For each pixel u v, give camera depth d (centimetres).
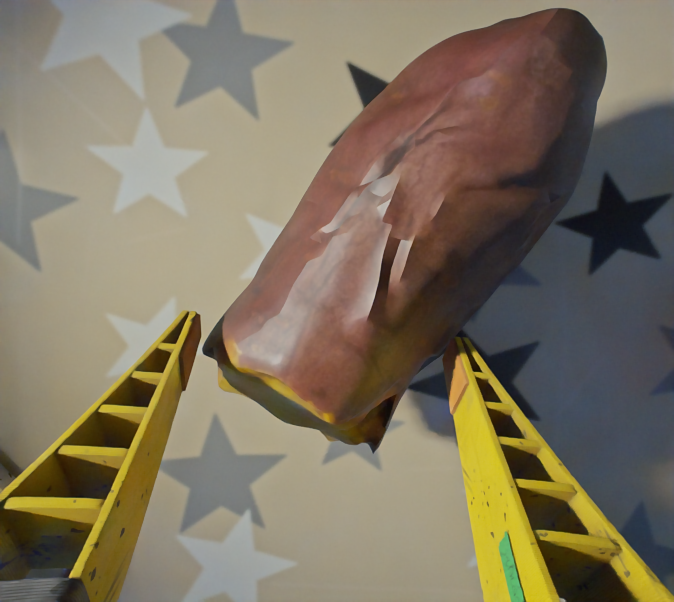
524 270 21.7
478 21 20.3
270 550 23.7
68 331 22.3
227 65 20.6
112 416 11.6
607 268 21.6
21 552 10.7
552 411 22.6
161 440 12.7
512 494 10.9
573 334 22.1
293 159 21.1
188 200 21.4
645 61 20.5
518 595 10.2
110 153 21.2
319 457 23.0
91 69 20.7
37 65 20.8
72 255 21.8
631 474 22.9
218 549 23.7
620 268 21.6
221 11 20.4
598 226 21.4
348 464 23.0
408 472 23.1
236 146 21.1
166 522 23.5
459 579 23.8
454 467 23.0
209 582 23.9
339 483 23.2
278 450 23.0
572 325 22.0
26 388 22.7
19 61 20.7
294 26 20.4
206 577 23.9
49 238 21.7
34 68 20.8
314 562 23.7
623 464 22.9
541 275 21.7
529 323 22.0
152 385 12.7
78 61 20.7
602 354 22.2
